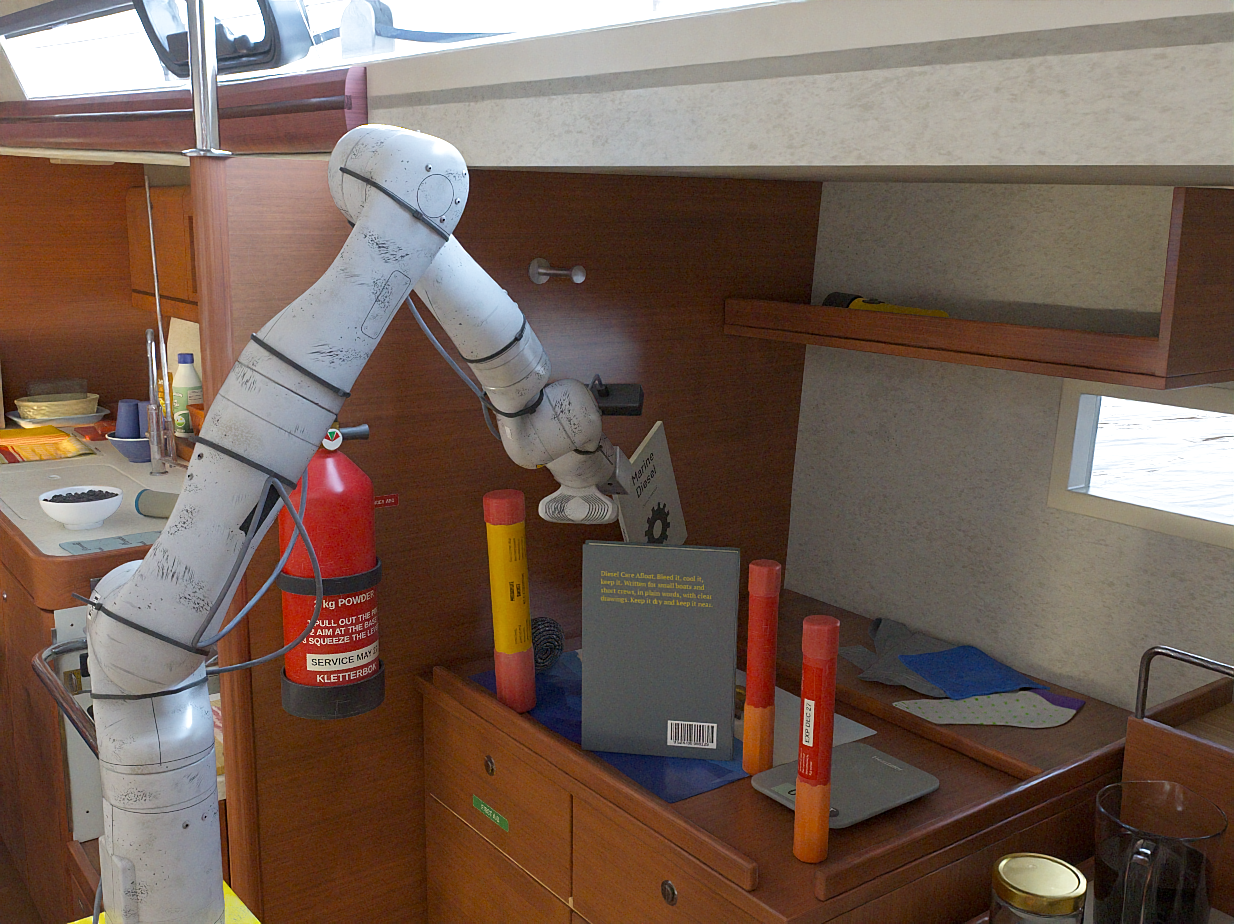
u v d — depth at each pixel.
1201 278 1.279
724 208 1.796
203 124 1.339
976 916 1.188
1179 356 1.279
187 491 0.969
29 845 2.646
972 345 1.462
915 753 1.387
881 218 1.816
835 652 1.109
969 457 1.707
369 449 1.521
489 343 1.131
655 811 1.196
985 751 1.355
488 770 1.481
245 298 1.396
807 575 1.966
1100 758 1.325
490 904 1.524
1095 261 1.542
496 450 1.632
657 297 1.750
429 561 1.600
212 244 1.359
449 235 1.032
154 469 2.910
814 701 1.115
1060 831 1.301
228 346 1.389
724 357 1.846
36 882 2.626
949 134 0.819
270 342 0.980
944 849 1.180
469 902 1.570
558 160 1.177
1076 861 1.331
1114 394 1.520
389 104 1.432
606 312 1.701
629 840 1.259
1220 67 0.673
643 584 1.330
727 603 1.320
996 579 1.681
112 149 2.261
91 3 2.092
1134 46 0.710
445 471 1.591
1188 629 1.463
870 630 1.759
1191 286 1.270
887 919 1.142
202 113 1.336
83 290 3.774
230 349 1.391
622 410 1.431
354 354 1.002
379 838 1.627
